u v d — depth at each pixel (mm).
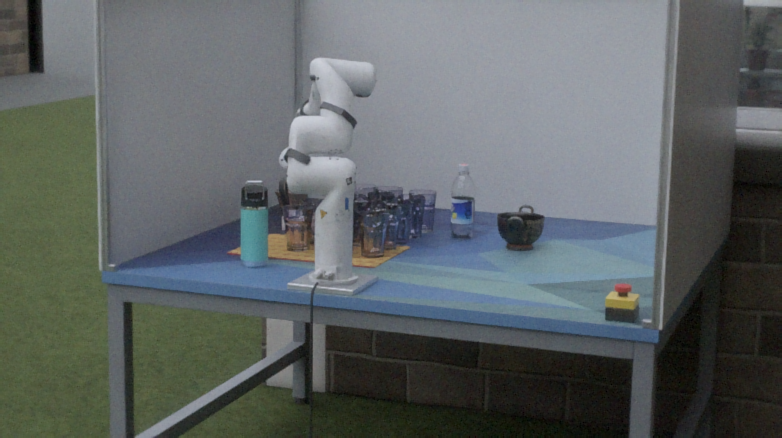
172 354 5506
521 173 4567
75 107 14010
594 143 4467
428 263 3844
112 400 3757
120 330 3711
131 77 3755
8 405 4858
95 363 5368
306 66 4766
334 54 4723
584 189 4504
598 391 4717
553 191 4540
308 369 4928
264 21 4501
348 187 3486
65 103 14355
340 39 4707
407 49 4631
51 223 8084
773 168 4361
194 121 4109
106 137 3623
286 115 4720
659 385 4644
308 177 3477
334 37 4713
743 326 4520
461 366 4865
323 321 3500
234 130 4360
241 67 4372
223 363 5397
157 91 3891
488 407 4858
